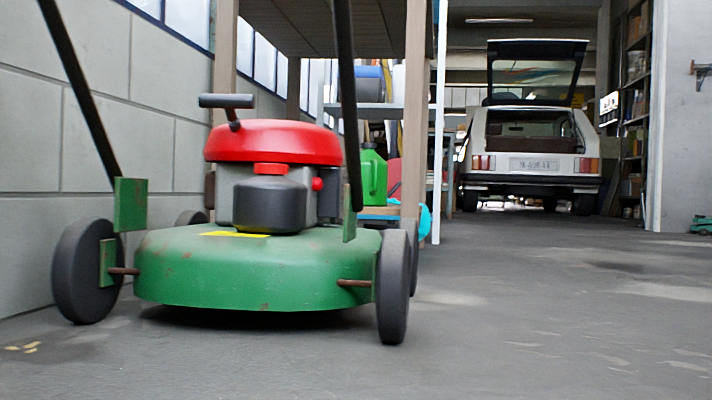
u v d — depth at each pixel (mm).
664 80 4636
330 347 929
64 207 1184
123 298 1269
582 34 13227
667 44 4635
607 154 9113
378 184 1922
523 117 9401
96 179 1291
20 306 1068
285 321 1100
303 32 2257
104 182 1322
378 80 2953
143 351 873
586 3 10453
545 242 3210
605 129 10406
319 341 963
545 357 912
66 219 1191
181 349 890
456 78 18197
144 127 1492
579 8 10594
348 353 898
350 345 945
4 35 1006
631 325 1164
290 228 1011
